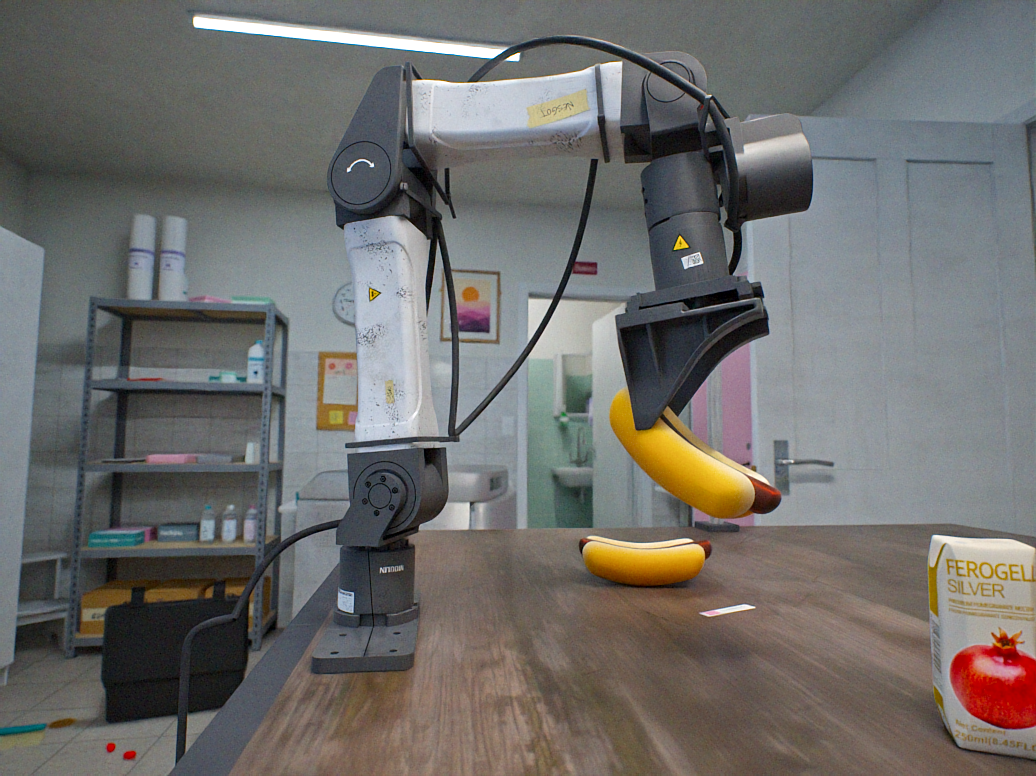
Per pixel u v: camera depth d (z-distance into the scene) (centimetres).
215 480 355.3
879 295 176.4
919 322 176.5
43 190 353.7
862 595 64.5
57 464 343.1
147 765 203.1
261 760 30.4
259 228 370.9
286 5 217.7
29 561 315.5
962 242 179.3
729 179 45.3
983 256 179.3
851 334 175.1
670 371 44.9
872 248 177.7
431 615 56.0
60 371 347.2
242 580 340.3
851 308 175.8
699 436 293.6
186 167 347.7
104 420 348.7
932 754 31.4
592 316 551.0
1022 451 173.4
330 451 366.6
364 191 50.6
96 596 309.5
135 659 232.3
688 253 46.0
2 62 251.9
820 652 46.7
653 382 45.5
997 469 174.1
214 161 340.0
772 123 46.5
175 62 251.0
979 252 179.3
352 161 51.1
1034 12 181.0
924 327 176.5
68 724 231.5
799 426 172.0
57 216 353.7
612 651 46.6
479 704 37.1
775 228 175.1
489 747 31.8
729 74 256.6
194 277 362.7
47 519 340.0
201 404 357.5
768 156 45.3
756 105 279.9
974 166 181.5
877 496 170.1
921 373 175.3
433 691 38.9
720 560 83.3
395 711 36.0
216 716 35.9
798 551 90.7
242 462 339.2
